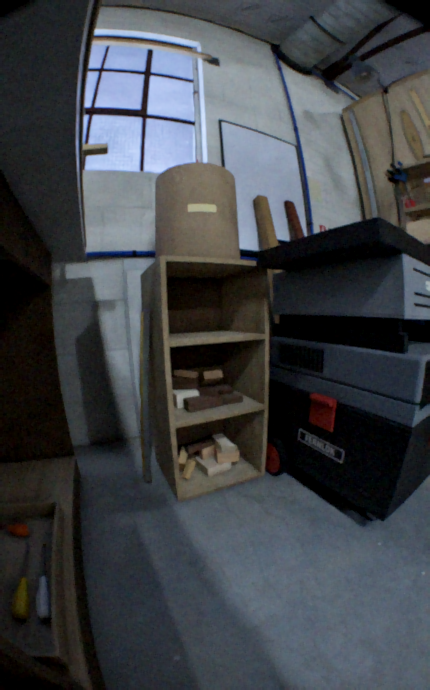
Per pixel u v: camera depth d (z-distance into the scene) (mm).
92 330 1087
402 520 535
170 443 734
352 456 589
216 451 914
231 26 906
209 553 550
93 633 296
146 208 1082
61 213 443
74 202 407
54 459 817
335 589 387
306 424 751
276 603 383
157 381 790
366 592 353
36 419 786
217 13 765
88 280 1043
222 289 1006
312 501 714
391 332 480
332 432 654
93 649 249
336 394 644
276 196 1333
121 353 1156
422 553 396
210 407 823
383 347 503
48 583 318
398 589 327
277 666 232
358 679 154
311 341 719
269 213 1240
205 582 459
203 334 857
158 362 748
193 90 1083
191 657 267
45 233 536
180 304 969
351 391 596
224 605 393
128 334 1103
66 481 695
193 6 674
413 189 1187
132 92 962
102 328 1104
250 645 288
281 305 802
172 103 1072
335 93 1436
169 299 949
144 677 214
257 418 877
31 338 746
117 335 1136
